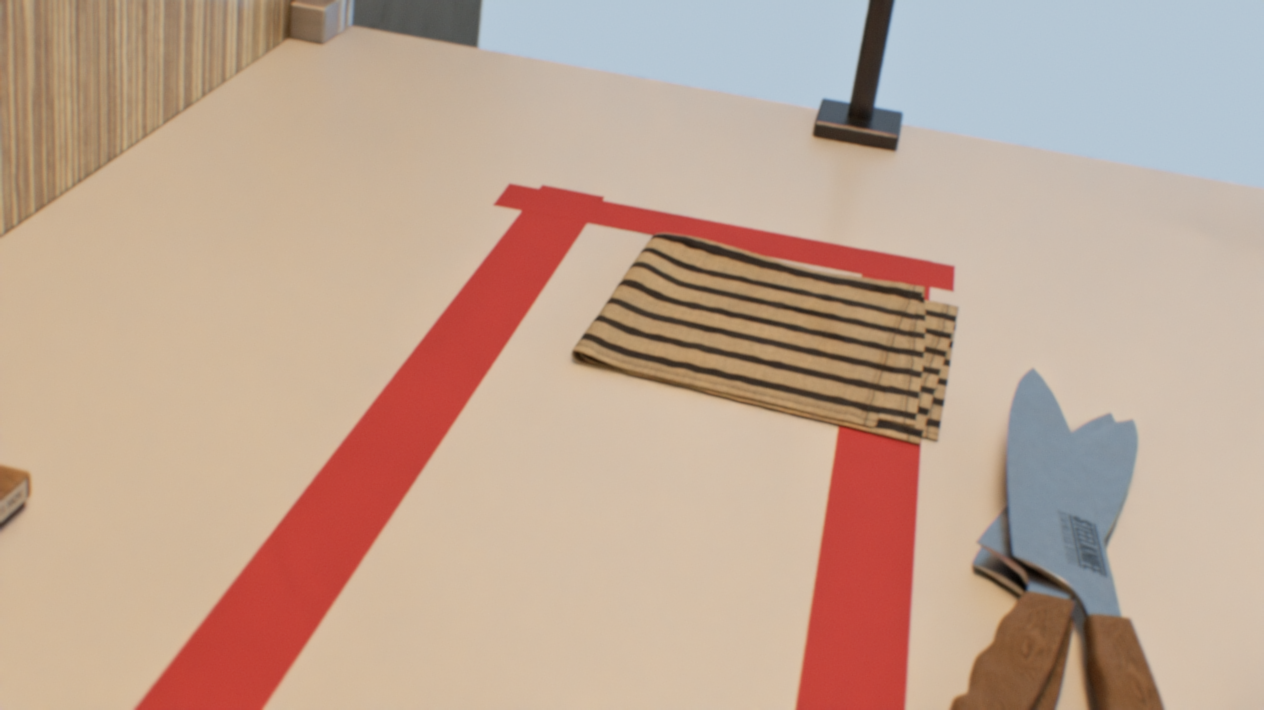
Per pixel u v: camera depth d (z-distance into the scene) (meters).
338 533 0.703
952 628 0.697
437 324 0.886
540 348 0.877
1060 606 0.687
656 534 0.733
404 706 0.610
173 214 0.970
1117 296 1.036
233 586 0.661
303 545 0.692
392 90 1.209
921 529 0.764
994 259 1.065
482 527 0.721
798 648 0.672
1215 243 1.140
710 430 0.822
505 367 0.853
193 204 0.986
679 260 0.985
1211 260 1.111
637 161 1.142
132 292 0.876
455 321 0.892
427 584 0.679
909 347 0.925
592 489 0.759
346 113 1.155
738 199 1.102
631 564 0.710
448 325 0.887
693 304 0.938
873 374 0.887
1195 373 0.950
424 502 0.733
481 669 0.635
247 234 0.958
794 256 1.028
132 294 0.874
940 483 0.803
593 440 0.799
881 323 0.946
